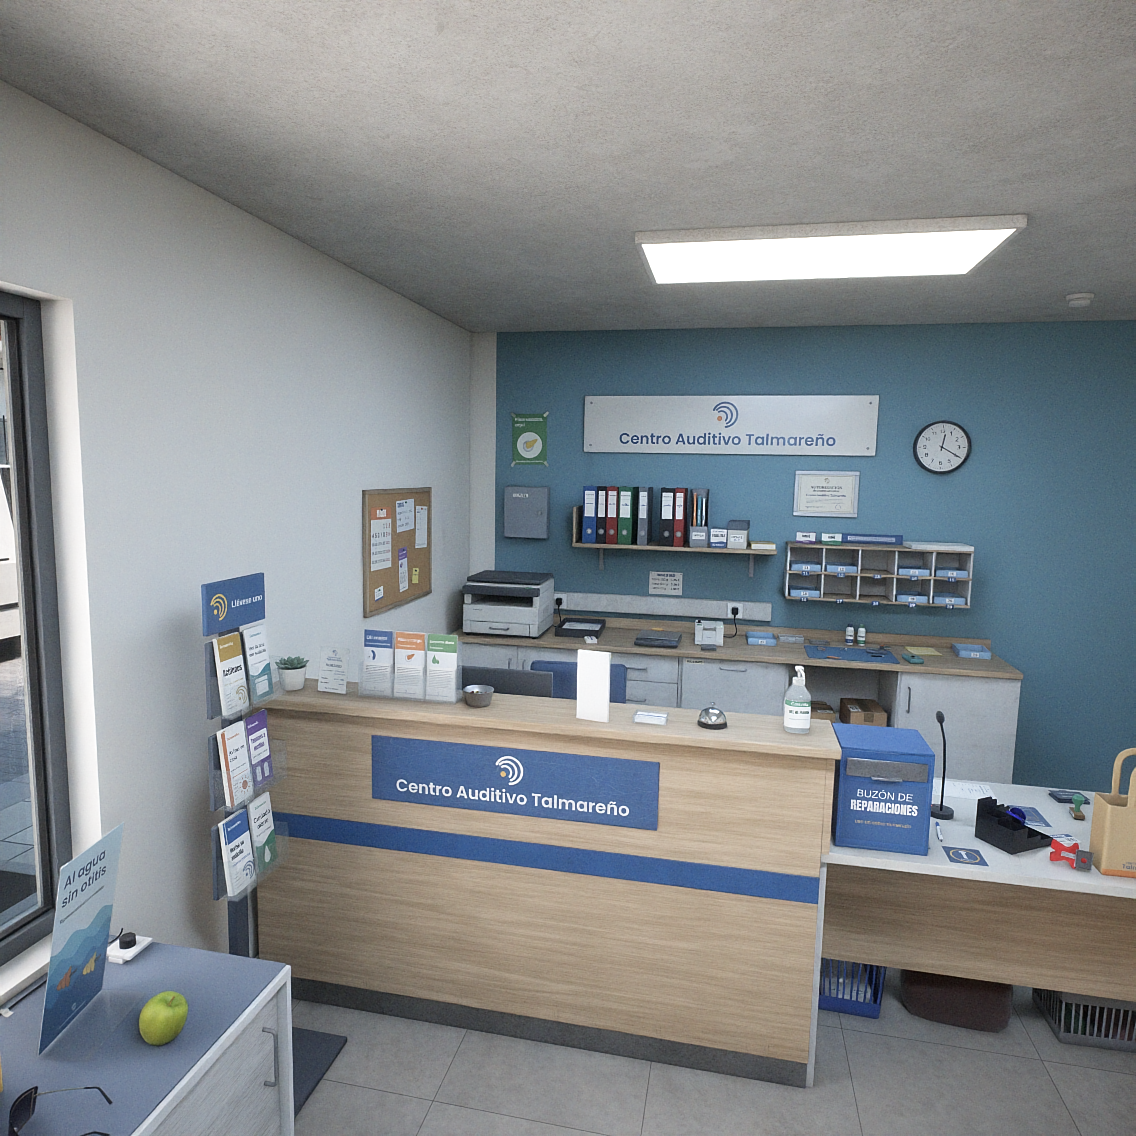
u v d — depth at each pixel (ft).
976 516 13.743
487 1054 8.077
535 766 7.826
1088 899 7.969
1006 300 11.670
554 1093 7.588
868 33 4.716
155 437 7.111
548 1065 7.944
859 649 13.762
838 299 11.815
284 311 9.031
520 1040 8.285
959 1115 7.418
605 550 15.214
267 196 7.772
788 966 7.521
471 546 15.787
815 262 9.353
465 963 8.259
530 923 8.047
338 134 6.292
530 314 13.394
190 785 7.791
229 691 7.058
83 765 6.648
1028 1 4.371
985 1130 7.252
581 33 4.775
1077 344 13.117
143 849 7.192
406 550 12.605
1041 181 6.999
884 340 13.739
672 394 14.613
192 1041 5.477
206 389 7.765
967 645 13.864
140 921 7.195
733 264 9.511
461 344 14.821
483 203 7.856
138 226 6.801
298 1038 8.161
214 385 7.881
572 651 13.885
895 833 7.365
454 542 14.922
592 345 14.825
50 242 5.946
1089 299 11.214
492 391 15.336
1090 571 13.459
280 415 9.045
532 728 7.601
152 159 6.883
